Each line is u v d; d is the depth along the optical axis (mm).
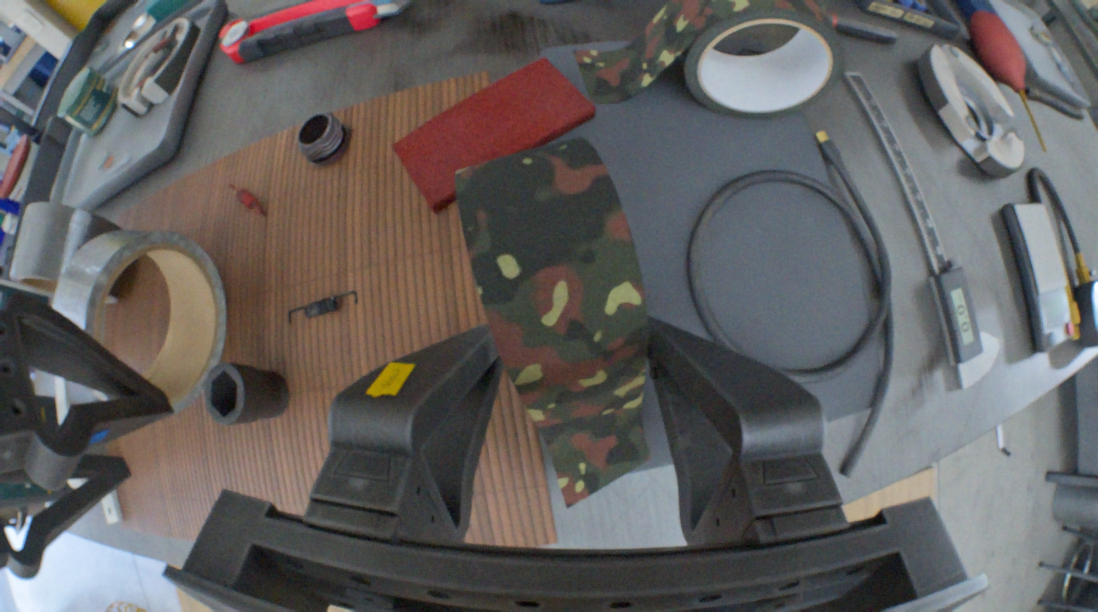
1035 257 178
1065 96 224
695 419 113
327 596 70
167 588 905
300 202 199
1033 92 216
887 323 184
